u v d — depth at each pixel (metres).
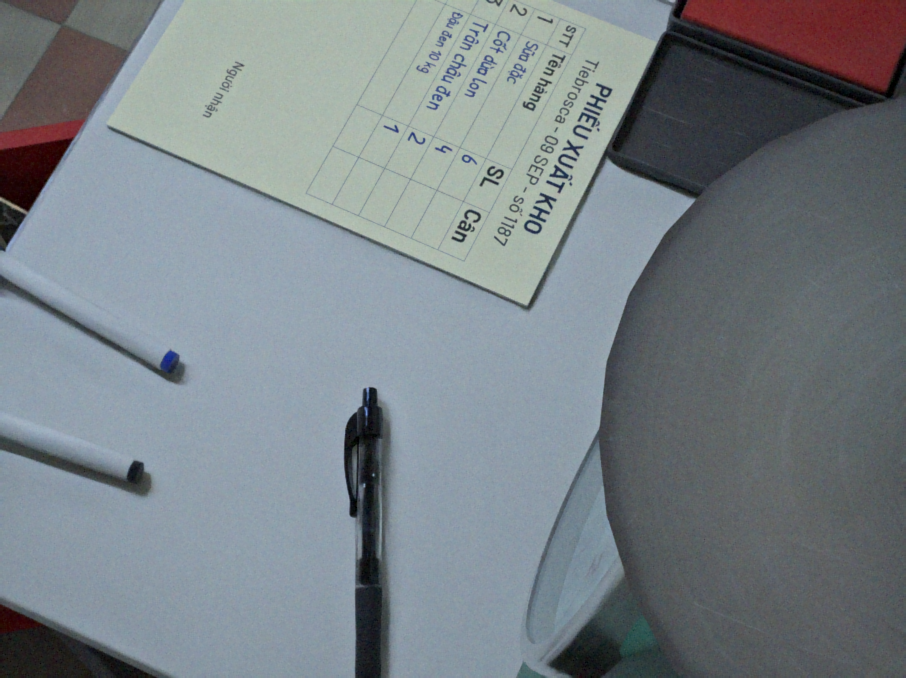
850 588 0.459
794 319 0.489
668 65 0.772
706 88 0.767
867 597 0.458
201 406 0.709
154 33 0.781
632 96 0.759
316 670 0.666
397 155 0.753
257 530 0.688
